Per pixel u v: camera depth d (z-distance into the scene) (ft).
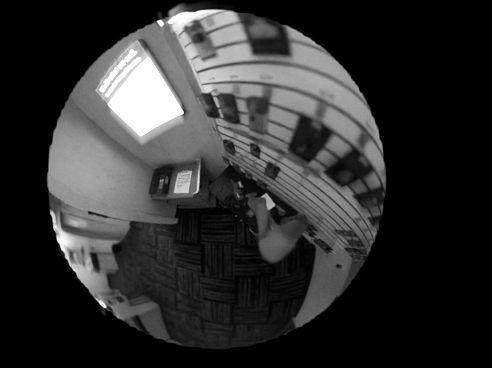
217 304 3.112
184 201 4.699
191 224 5.768
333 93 0.276
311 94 0.477
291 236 0.696
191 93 1.718
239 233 4.785
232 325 2.005
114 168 2.606
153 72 1.021
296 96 0.595
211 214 5.685
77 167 1.230
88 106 0.960
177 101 1.721
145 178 4.062
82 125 1.125
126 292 4.011
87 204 1.529
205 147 3.449
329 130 0.419
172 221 5.670
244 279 3.590
